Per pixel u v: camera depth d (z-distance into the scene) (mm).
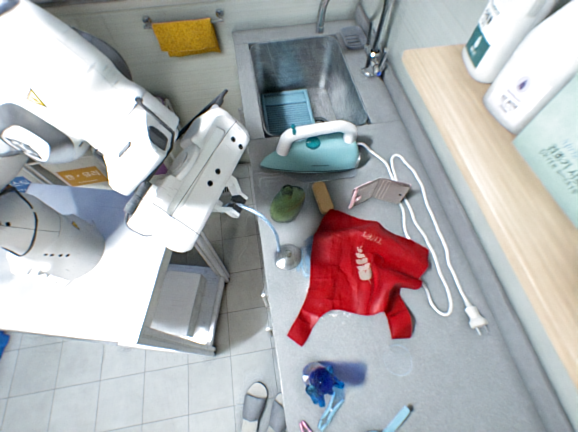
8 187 556
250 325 1491
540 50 355
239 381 1378
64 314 709
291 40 1179
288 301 708
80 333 689
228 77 1384
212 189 405
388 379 633
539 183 387
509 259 354
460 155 412
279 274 738
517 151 412
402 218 810
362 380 632
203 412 1323
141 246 789
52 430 1294
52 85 276
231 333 1474
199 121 408
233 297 1555
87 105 295
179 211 375
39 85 274
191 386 1369
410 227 797
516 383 629
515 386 626
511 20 398
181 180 376
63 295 730
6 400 1345
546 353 579
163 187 361
